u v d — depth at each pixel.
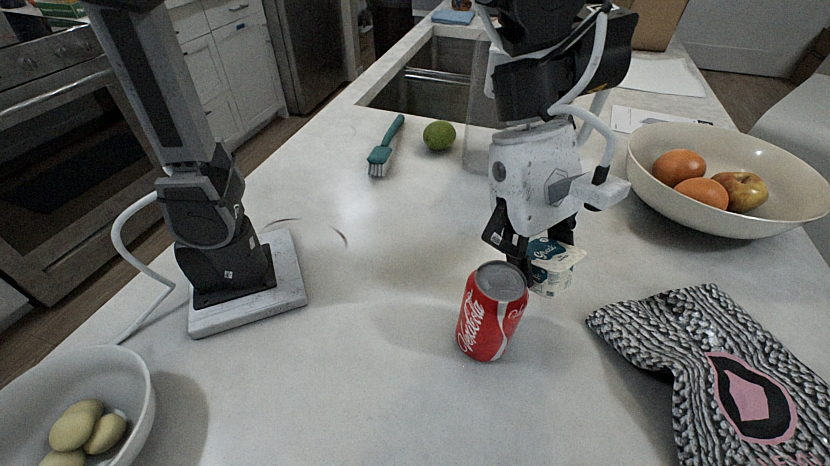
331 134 0.765
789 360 0.406
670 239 0.546
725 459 0.334
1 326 1.411
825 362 0.407
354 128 0.785
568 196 0.371
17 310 1.448
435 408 0.369
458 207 0.596
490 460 0.336
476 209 0.593
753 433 0.351
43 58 1.230
